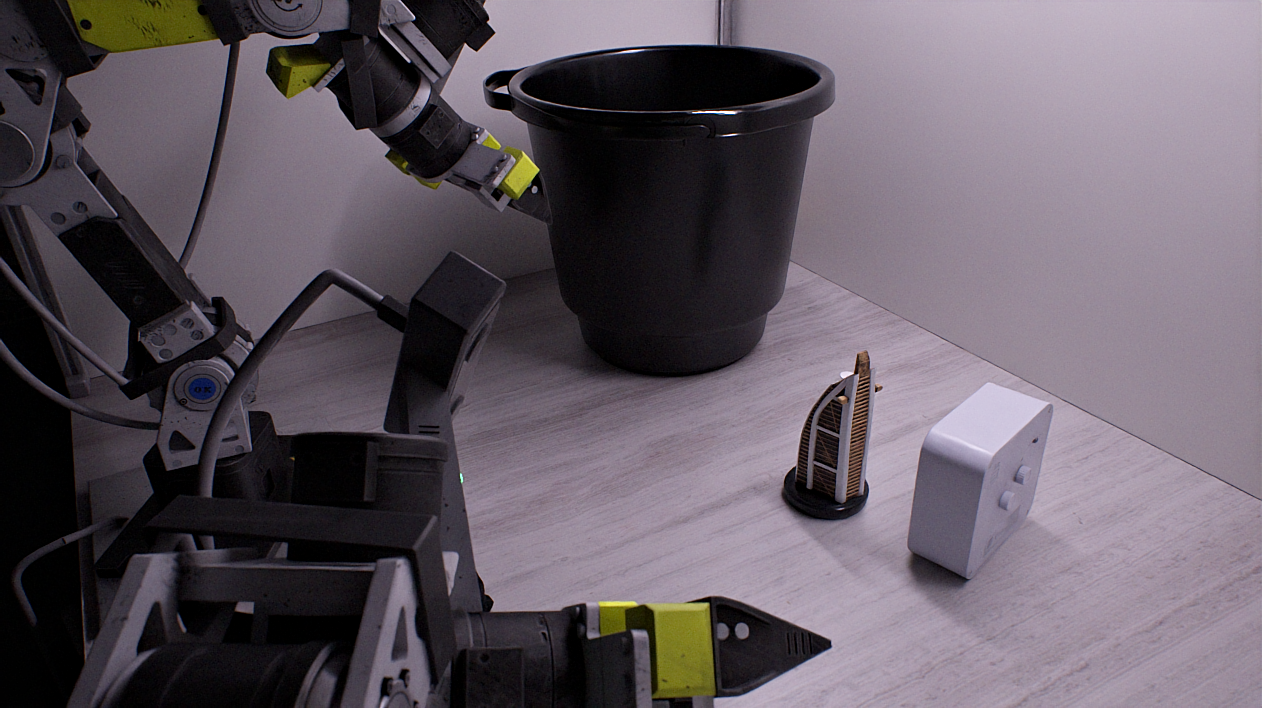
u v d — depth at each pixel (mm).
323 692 241
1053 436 841
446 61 661
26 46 551
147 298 647
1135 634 632
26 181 582
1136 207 777
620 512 765
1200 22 695
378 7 611
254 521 286
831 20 1033
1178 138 732
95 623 674
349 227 1067
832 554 711
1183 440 797
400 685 259
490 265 1177
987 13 854
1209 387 764
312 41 967
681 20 1167
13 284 604
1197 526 727
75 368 968
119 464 852
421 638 286
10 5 540
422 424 377
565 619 355
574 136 817
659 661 294
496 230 1161
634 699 289
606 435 867
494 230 1159
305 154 1010
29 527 1271
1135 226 782
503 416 902
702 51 1021
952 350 989
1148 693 588
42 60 558
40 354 1189
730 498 776
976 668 610
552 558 718
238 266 1024
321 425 877
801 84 941
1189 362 773
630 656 295
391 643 256
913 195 994
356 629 314
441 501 351
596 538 737
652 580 692
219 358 689
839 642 633
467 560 359
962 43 887
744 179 825
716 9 1181
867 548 716
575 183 846
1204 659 611
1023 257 890
